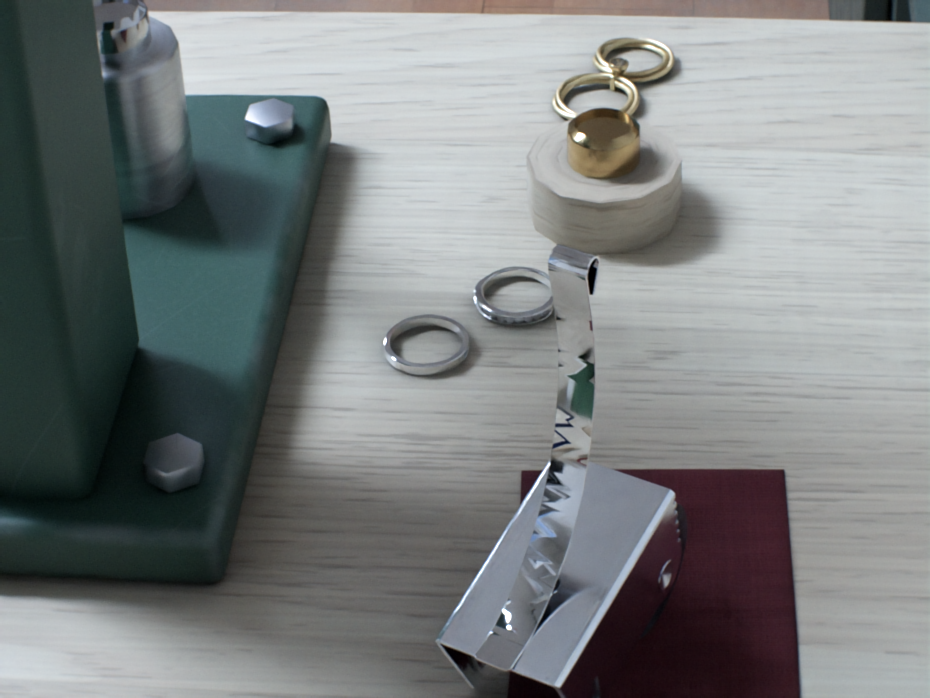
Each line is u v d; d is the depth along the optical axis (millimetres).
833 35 682
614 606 468
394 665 496
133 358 553
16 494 516
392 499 536
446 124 653
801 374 564
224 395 541
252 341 557
